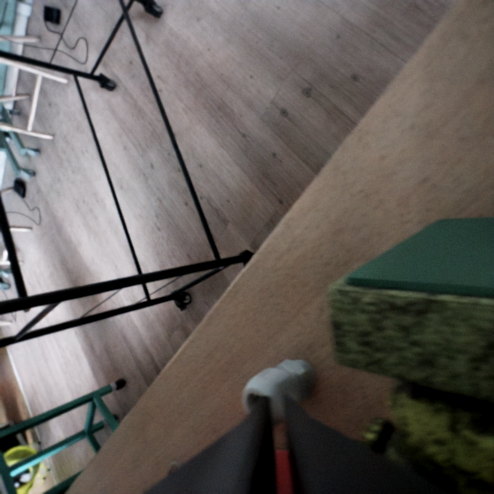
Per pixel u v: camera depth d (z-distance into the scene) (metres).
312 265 0.170
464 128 0.124
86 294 0.830
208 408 0.236
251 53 1.250
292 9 1.125
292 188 1.202
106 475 0.357
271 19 1.180
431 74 0.128
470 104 0.122
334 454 0.069
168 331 1.782
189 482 0.064
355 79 1.020
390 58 0.952
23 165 2.860
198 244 1.554
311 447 0.074
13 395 3.865
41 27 2.348
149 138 1.701
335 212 0.159
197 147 1.487
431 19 0.879
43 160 2.579
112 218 2.020
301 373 0.164
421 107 0.132
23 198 2.948
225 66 1.335
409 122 0.135
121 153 1.879
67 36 2.125
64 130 2.296
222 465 0.069
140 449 0.304
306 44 1.107
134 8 1.663
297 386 0.161
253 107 1.271
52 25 2.239
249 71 1.264
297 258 0.176
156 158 1.683
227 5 1.296
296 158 1.178
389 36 0.947
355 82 1.021
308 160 1.150
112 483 0.350
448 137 0.127
